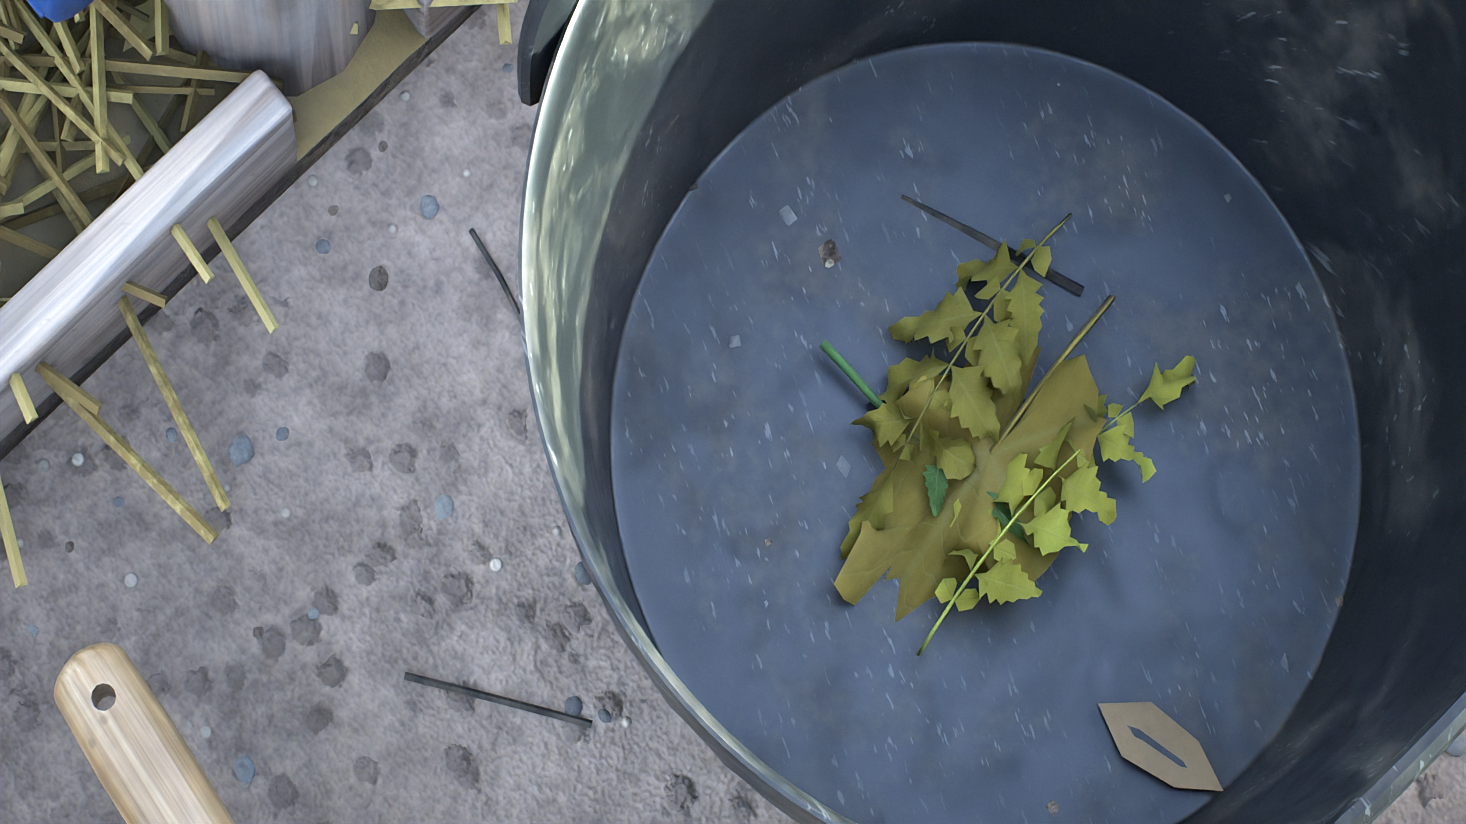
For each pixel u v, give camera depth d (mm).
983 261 1261
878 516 1227
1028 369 1241
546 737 1213
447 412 1237
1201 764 1223
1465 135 1156
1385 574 1210
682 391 1243
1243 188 1274
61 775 1199
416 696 1213
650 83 1176
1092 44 1272
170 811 1136
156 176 1184
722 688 1220
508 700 1212
